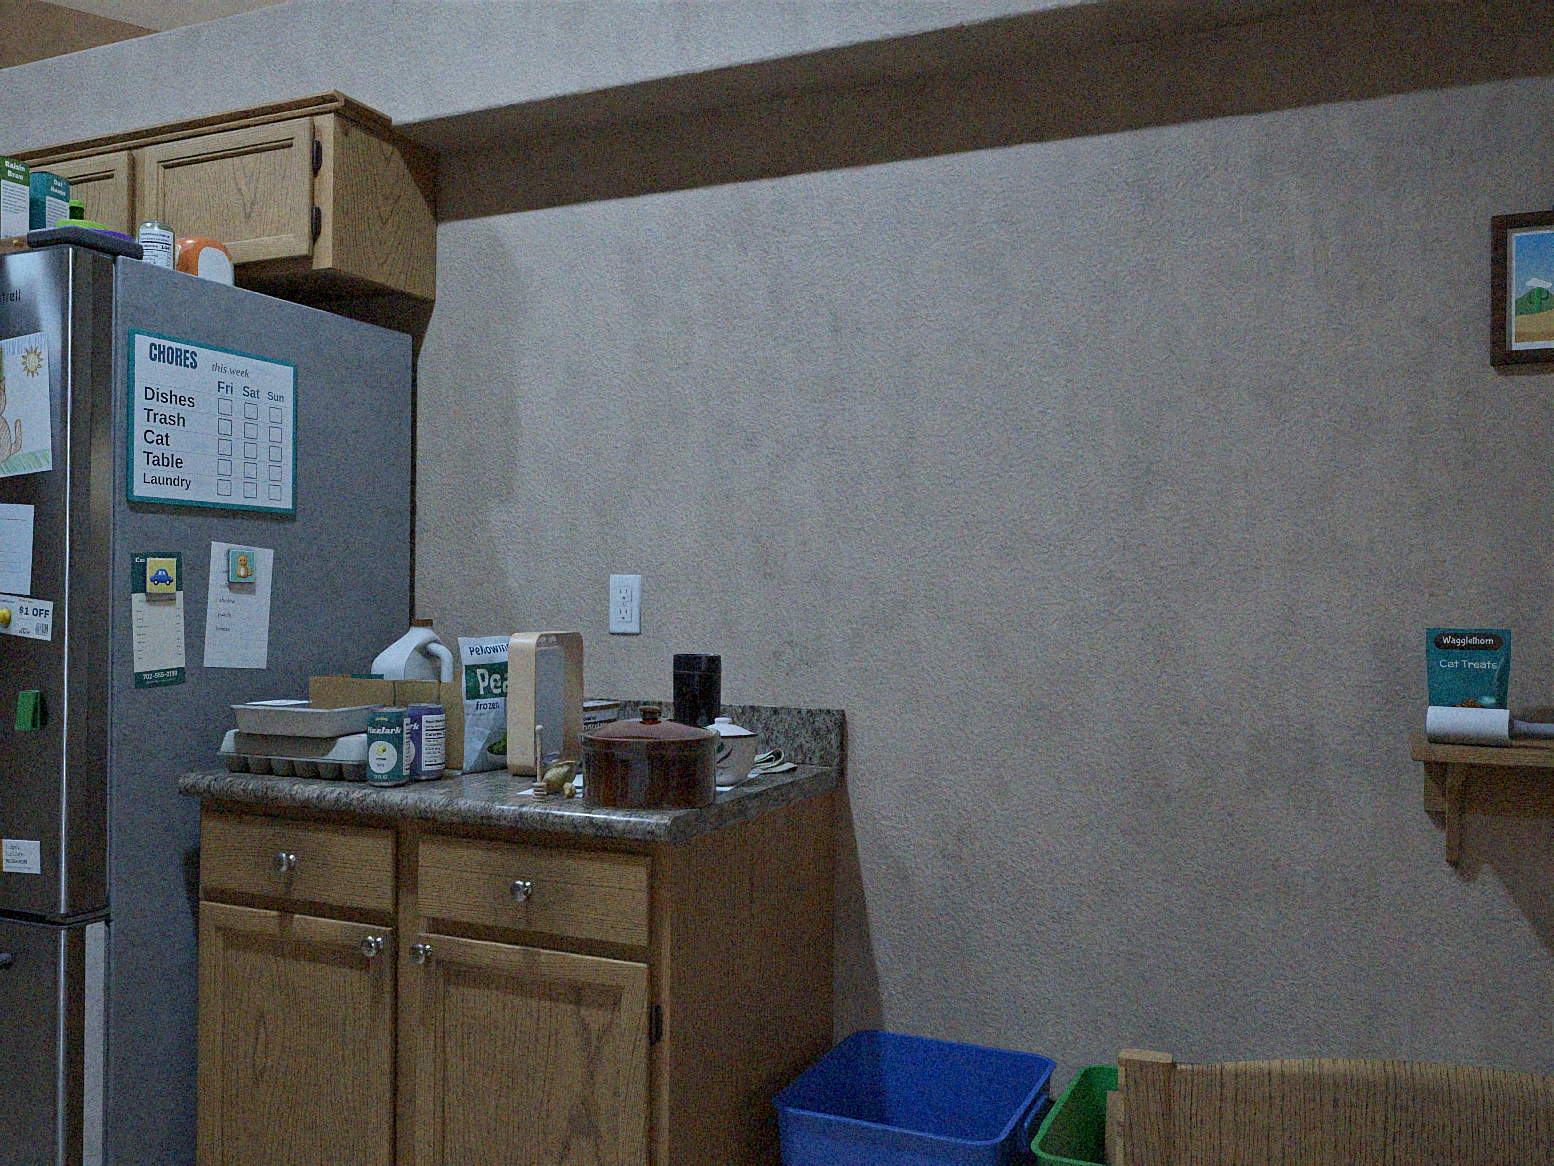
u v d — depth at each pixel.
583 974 1.876
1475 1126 0.721
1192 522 2.145
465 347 2.747
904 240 2.352
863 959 2.374
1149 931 2.168
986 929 2.281
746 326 2.479
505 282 2.707
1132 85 2.189
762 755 2.326
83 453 2.062
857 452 2.386
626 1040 1.846
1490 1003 1.964
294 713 2.140
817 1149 1.950
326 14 2.694
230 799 2.148
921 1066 2.276
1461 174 1.988
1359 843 2.039
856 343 2.388
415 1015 2.025
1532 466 1.946
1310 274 2.074
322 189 2.512
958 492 2.307
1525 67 1.954
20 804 2.072
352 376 2.597
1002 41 2.188
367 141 2.588
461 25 2.553
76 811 2.055
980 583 2.290
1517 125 1.958
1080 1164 1.781
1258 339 2.105
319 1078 2.087
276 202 2.544
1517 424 1.955
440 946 1.980
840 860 2.393
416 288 2.721
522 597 2.684
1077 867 2.217
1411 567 2.012
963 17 2.139
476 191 2.739
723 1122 1.997
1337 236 2.058
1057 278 2.238
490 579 2.717
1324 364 2.065
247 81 2.782
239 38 2.793
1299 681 2.076
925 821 2.328
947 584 2.314
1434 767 1.981
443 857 1.979
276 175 2.544
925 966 2.326
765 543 2.460
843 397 2.398
